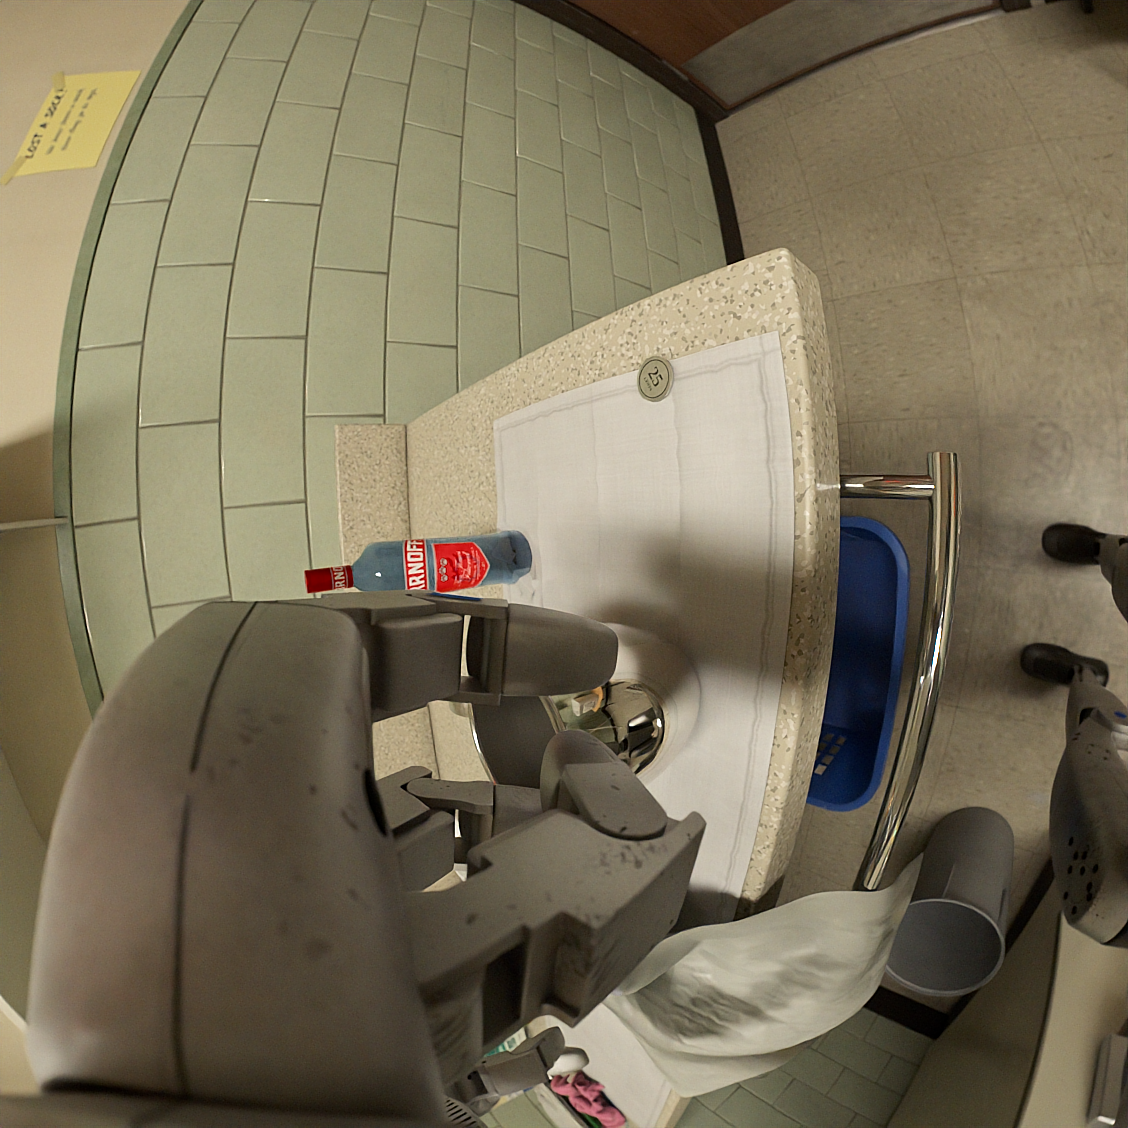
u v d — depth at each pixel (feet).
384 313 1.658
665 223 2.600
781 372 0.529
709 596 0.682
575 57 1.974
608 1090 1.149
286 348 1.449
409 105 1.476
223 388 1.331
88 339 0.954
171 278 1.106
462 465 1.345
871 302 2.453
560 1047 0.691
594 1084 1.196
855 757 2.702
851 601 3.000
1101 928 0.344
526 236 1.996
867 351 2.587
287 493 1.537
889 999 2.284
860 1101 1.422
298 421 1.526
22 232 0.628
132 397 1.116
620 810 0.242
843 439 2.897
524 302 2.044
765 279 0.514
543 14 1.738
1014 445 1.858
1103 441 1.335
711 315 0.601
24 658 0.918
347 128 1.346
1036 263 1.380
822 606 0.577
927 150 1.643
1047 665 1.712
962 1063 0.914
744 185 2.970
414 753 1.895
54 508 0.970
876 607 2.833
